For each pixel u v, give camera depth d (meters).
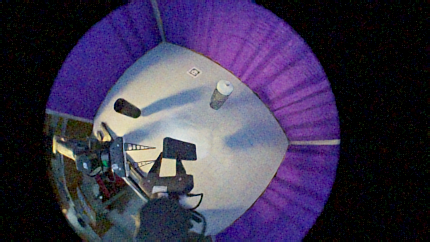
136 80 0.520
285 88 0.270
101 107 0.518
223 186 0.491
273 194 0.386
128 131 0.507
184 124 0.505
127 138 0.506
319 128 0.142
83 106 0.344
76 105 0.267
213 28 0.258
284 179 0.386
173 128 0.505
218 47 0.386
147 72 0.522
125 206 1.294
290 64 0.140
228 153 0.498
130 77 0.523
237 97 0.509
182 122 0.506
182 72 0.518
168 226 0.063
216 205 0.487
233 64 0.446
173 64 0.521
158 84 0.516
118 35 0.185
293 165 0.357
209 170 0.496
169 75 0.518
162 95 0.513
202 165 0.497
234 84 0.512
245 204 0.483
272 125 0.501
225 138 0.501
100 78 0.362
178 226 0.066
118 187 1.060
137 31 0.272
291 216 0.144
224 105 0.507
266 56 0.221
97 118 0.515
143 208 0.073
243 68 0.408
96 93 0.404
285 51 0.107
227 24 0.186
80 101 0.290
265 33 0.105
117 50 0.299
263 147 0.496
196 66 0.519
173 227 0.064
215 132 0.502
